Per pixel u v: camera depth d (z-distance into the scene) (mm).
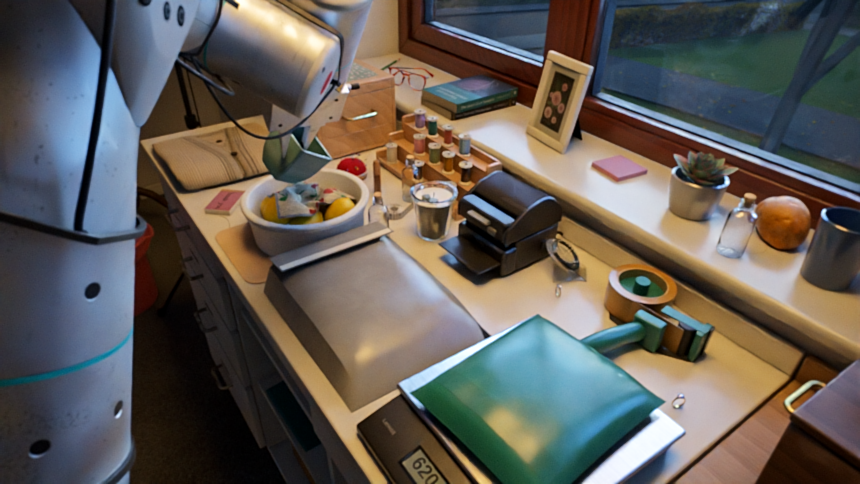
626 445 655
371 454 693
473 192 1018
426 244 1079
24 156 215
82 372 256
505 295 953
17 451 244
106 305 260
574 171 1108
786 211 861
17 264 223
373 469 676
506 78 1426
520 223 941
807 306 772
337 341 792
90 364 259
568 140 1157
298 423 1354
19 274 225
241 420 1828
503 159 1164
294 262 910
